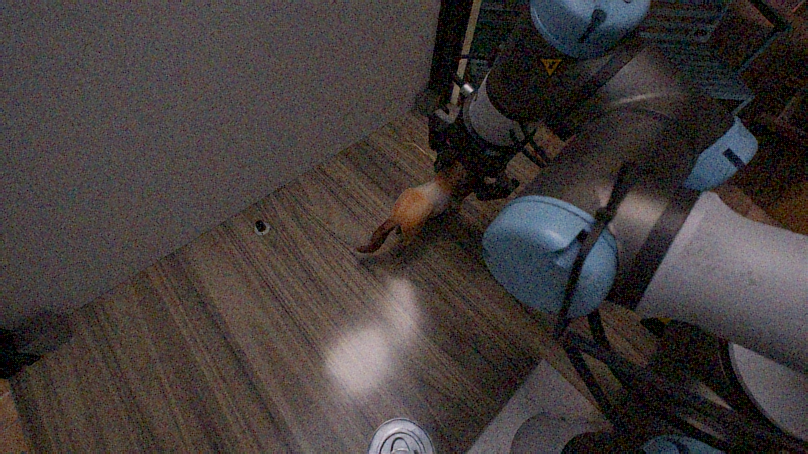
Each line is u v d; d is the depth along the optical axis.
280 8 0.388
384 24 0.510
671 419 0.159
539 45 0.203
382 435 0.321
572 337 0.165
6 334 0.413
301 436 0.401
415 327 0.473
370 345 0.458
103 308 0.475
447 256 0.533
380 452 0.314
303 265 0.518
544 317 0.485
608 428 0.401
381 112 0.652
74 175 0.356
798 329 0.110
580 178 0.155
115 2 0.289
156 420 0.405
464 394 0.429
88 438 0.394
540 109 0.250
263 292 0.494
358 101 0.586
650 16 2.581
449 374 0.441
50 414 0.406
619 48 0.191
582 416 0.407
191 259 0.519
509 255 0.161
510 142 0.302
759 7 1.384
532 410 0.409
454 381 0.437
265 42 0.402
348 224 0.560
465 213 0.578
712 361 0.253
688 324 0.302
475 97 0.296
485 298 0.498
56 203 0.363
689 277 0.126
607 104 0.199
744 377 0.231
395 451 0.314
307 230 0.552
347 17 0.457
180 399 0.418
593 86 0.200
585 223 0.140
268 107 0.467
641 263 0.134
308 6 0.409
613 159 0.160
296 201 0.582
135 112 0.356
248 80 0.420
